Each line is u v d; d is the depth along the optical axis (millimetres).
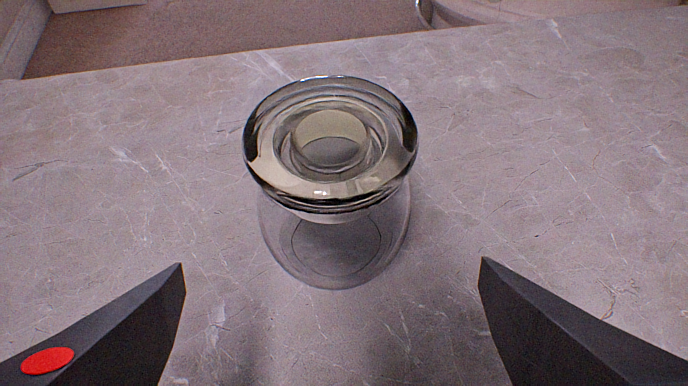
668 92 301
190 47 1739
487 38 340
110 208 245
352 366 193
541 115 288
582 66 319
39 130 283
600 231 233
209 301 211
